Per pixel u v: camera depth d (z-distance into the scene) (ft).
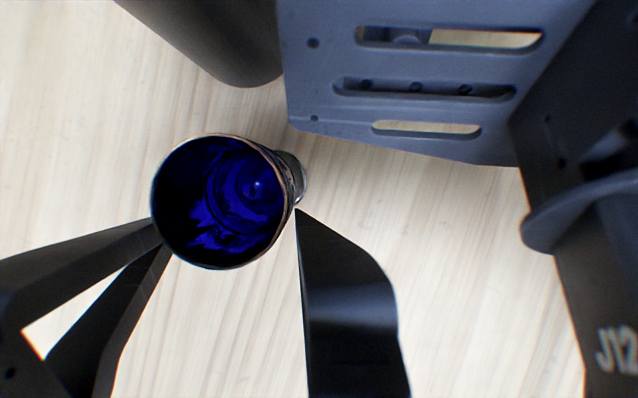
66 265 0.278
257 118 0.835
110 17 0.817
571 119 0.220
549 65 0.247
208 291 0.884
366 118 0.311
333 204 0.854
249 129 0.838
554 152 0.235
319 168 0.845
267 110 0.833
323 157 0.842
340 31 0.236
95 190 0.861
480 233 0.855
